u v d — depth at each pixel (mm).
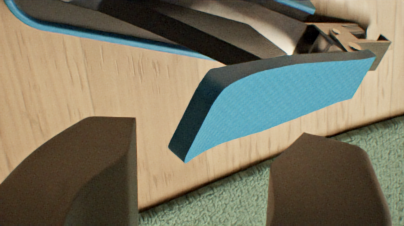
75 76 370
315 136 240
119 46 368
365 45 385
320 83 345
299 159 226
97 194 215
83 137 233
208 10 358
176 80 386
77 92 374
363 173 222
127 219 233
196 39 350
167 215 422
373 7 397
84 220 211
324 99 357
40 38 354
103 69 372
